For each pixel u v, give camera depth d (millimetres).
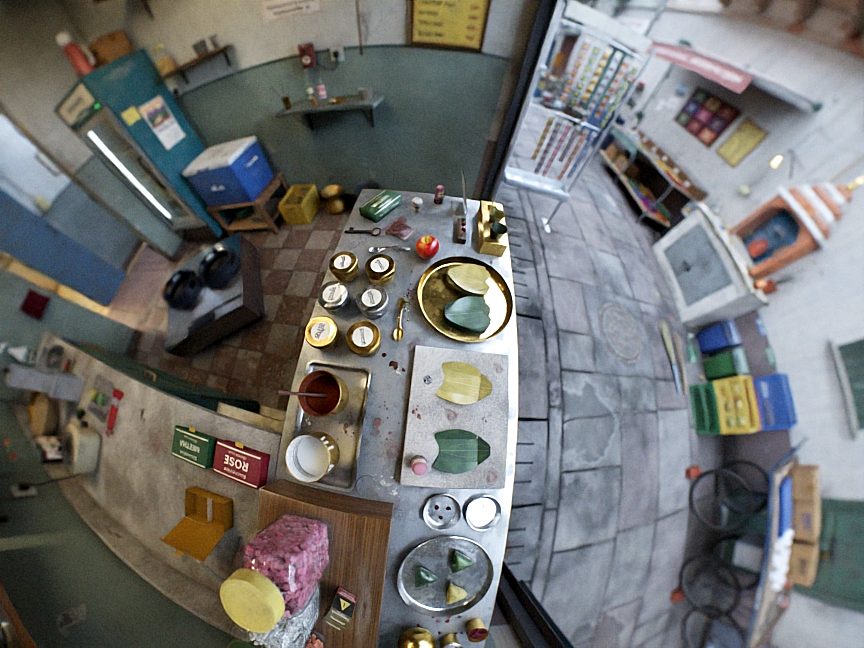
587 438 1276
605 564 925
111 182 732
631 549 946
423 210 754
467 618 324
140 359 1272
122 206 903
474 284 617
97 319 890
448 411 497
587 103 3402
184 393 648
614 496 1117
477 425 488
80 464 264
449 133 1249
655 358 1525
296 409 482
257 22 462
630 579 843
